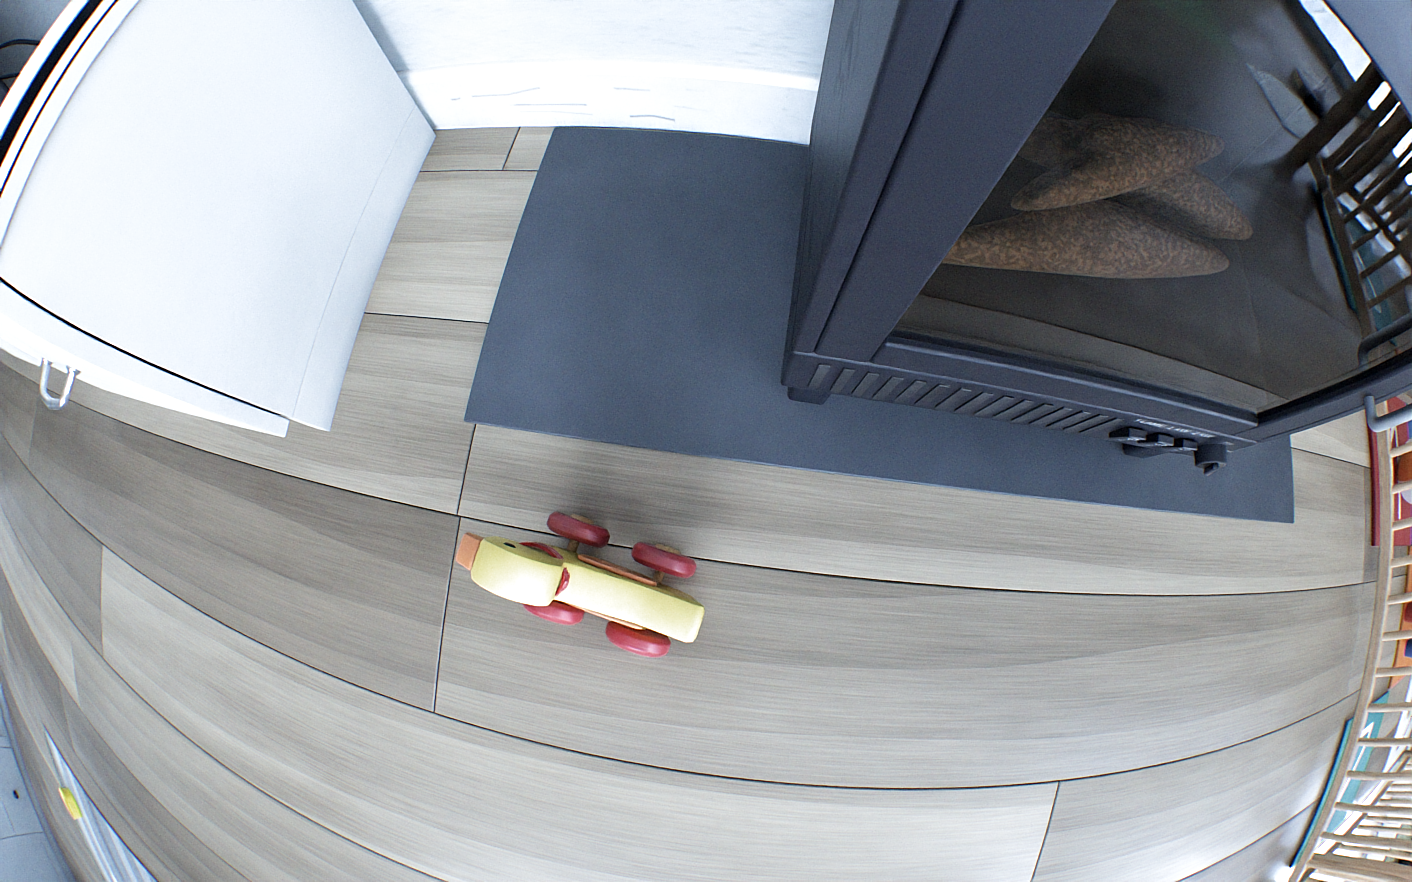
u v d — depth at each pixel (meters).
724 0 0.396
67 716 0.349
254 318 0.359
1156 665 0.422
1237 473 0.462
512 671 0.432
